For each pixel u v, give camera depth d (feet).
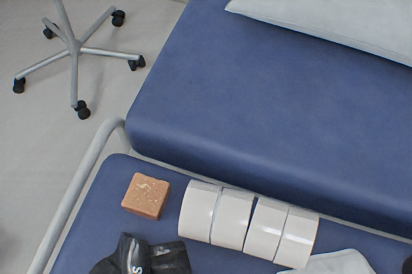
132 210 2.537
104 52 5.604
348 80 3.002
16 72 5.902
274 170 2.725
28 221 4.867
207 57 3.106
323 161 2.714
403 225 2.650
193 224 2.269
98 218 2.559
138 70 5.854
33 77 5.849
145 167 2.725
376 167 2.686
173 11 6.357
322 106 2.903
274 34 3.202
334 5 2.828
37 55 6.035
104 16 5.928
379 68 3.052
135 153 3.240
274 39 3.179
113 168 2.712
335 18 2.846
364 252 2.432
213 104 2.920
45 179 5.122
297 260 2.200
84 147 5.321
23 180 5.116
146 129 2.871
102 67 5.893
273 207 2.272
